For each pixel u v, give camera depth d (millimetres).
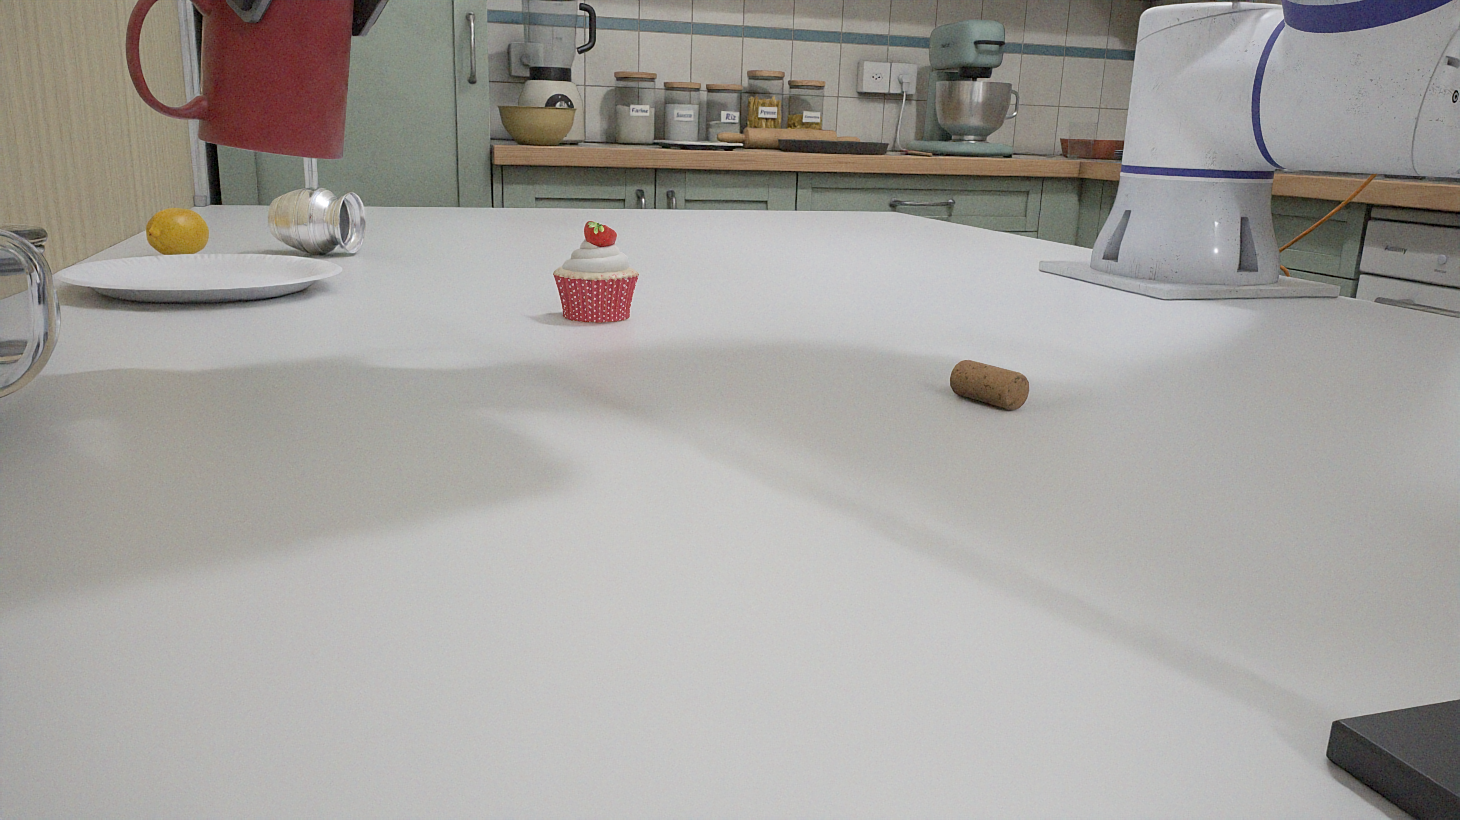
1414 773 257
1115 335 885
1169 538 436
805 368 724
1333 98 984
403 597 359
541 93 2580
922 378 706
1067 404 650
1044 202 2786
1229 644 345
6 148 910
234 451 506
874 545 418
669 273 1165
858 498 471
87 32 1179
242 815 245
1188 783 269
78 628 330
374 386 636
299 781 258
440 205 2362
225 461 491
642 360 731
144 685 299
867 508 458
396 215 1737
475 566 385
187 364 675
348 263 1158
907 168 2610
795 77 3095
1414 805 257
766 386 669
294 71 607
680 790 260
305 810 247
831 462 520
